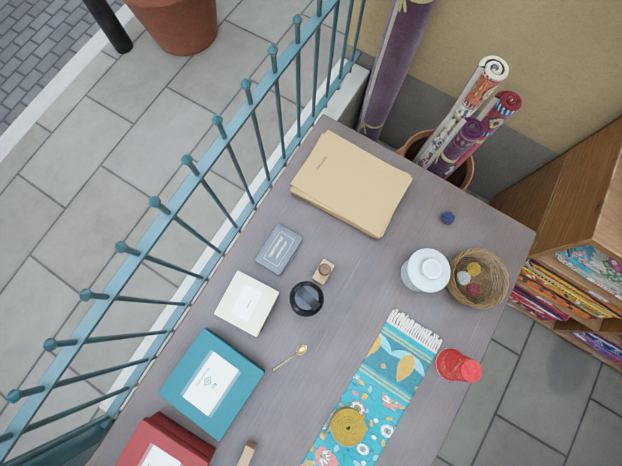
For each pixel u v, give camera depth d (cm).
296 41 82.3
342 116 143.5
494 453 146.5
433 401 81.6
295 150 135.0
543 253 102.6
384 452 78.6
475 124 101.0
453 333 85.9
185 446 71.3
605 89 95.2
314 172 94.0
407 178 93.5
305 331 86.2
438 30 111.3
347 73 137.0
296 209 94.9
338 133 101.2
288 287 89.1
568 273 105.9
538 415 150.6
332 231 93.2
